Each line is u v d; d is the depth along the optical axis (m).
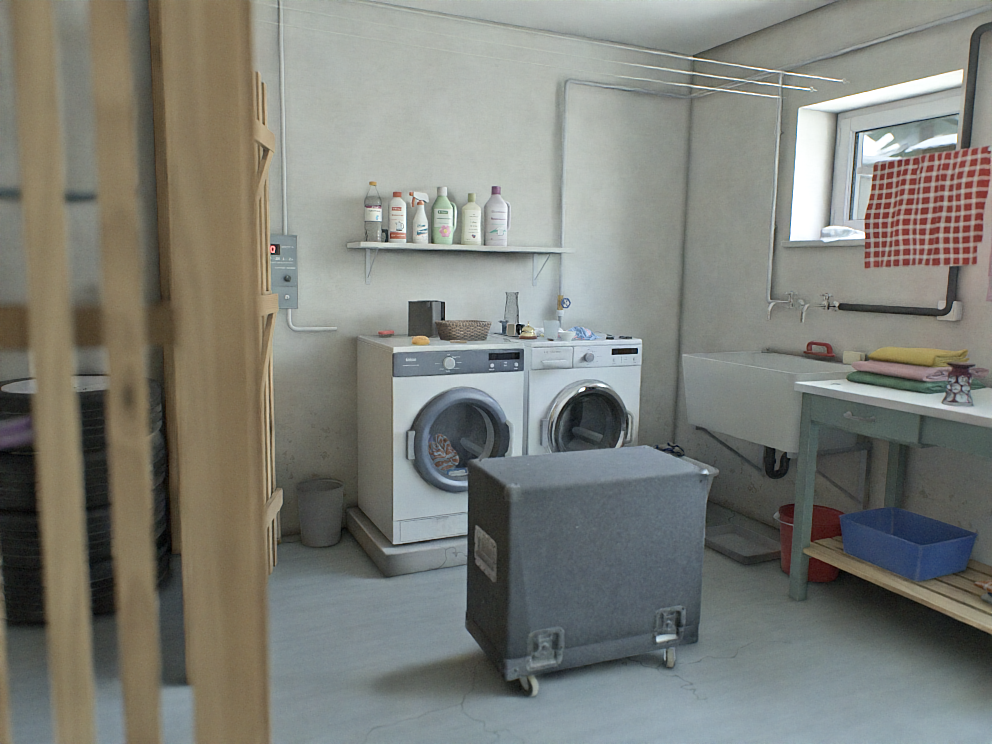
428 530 3.260
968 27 2.862
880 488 3.288
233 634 1.141
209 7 1.022
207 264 1.061
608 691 2.318
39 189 0.966
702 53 4.193
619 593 2.313
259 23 3.295
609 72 4.053
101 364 3.201
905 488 3.179
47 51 0.951
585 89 4.005
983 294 2.852
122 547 1.061
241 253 1.078
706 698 2.289
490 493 2.269
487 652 2.328
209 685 1.136
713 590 3.071
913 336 3.118
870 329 3.300
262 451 1.154
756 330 3.911
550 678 2.387
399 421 3.140
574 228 4.082
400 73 3.581
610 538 2.275
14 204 3.000
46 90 0.956
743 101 3.928
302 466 3.618
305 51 3.389
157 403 2.917
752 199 3.899
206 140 1.041
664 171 4.281
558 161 3.991
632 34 3.915
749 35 3.871
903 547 2.661
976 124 2.850
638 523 2.306
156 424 2.908
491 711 2.203
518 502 2.144
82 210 3.101
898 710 2.242
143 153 3.169
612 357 3.567
